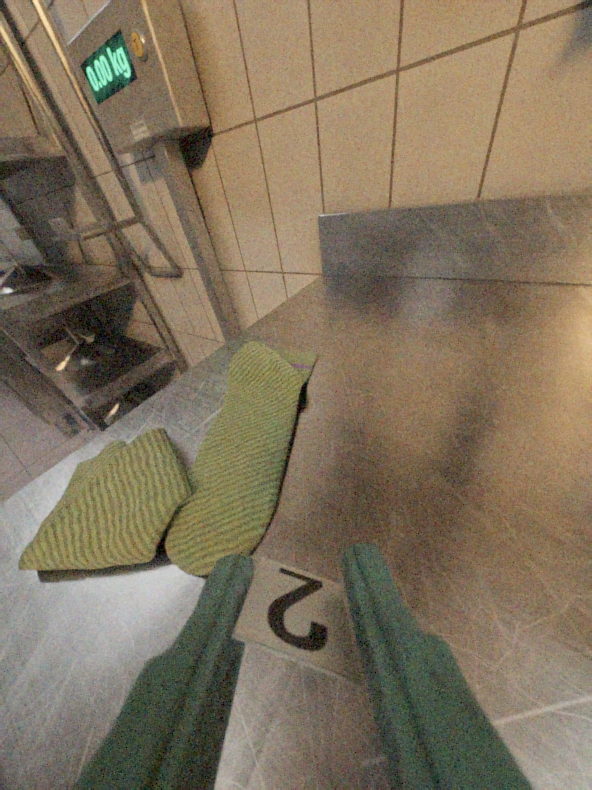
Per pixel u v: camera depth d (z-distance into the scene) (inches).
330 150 16.54
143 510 6.75
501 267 14.66
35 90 24.00
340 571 5.85
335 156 16.59
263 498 7.22
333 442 8.51
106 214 30.44
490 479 6.83
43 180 37.54
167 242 30.70
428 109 13.24
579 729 3.90
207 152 21.18
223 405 10.51
